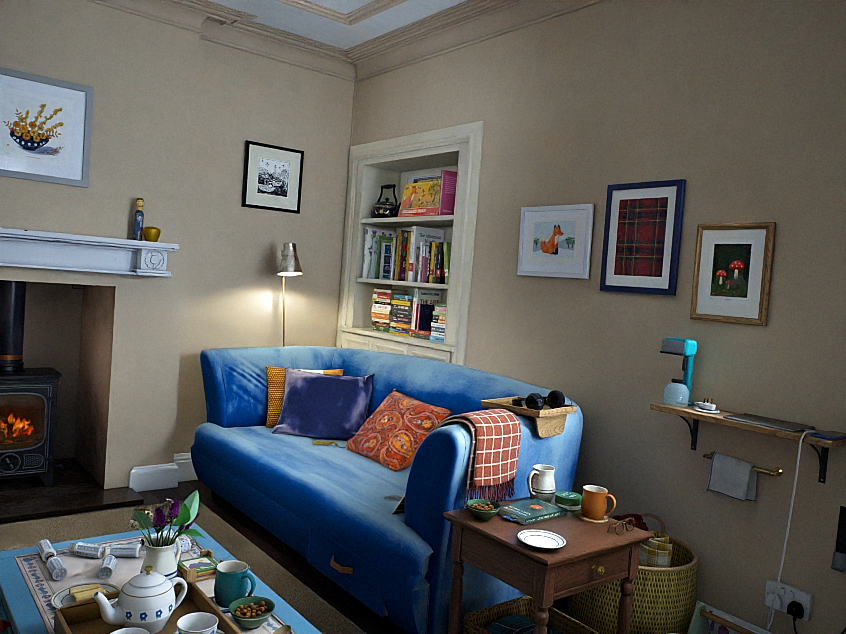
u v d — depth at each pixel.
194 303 4.313
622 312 3.093
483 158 3.828
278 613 1.815
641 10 3.065
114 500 3.819
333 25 4.106
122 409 4.021
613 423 3.113
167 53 4.003
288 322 4.716
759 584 2.592
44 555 2.016
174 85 4.041
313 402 3.982
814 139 2.487
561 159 3.394
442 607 2.505
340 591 2.992
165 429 4.181
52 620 1.706
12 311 3.874
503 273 3.681
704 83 2.822
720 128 2.762
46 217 3.701
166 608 1.660
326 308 4.886
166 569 1.860
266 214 4.552
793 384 2.517
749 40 2.683
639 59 3.065
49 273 3.733
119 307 3.962
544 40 3.504
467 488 2.417
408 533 2.532
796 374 2.510
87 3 3.734
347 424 3.929
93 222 3.842
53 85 3.640
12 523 3.418
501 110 3.729
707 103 2.809
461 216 3.949
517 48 3.650
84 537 3.327
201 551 2.085
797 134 2.533
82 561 2.046
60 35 3.669
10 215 3.601
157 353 4.114
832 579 2.400
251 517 3.566
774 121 2.599
